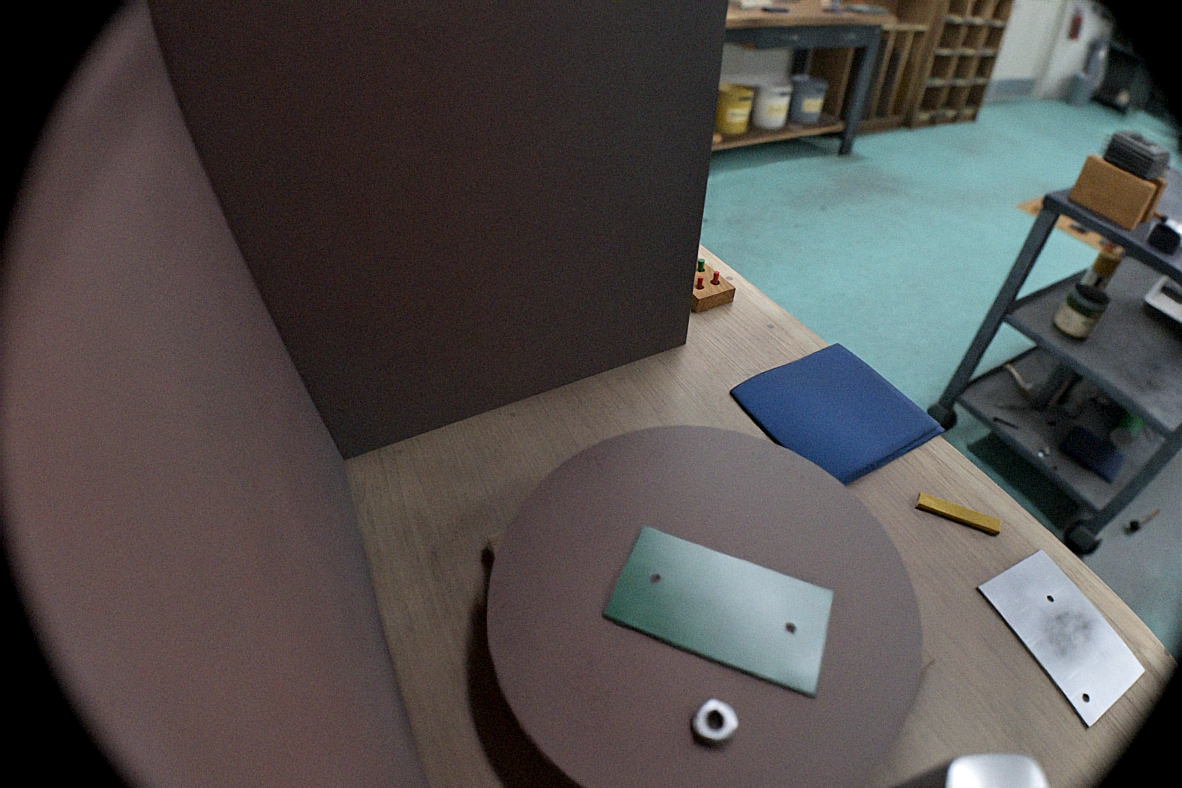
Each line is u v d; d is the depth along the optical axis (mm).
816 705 336
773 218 2875
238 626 169
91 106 162
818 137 3850
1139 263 1716
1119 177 1060
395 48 338
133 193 194
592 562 411
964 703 373
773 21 2641
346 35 319
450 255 454
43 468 97
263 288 395
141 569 124
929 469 536
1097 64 5105
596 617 380
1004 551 466
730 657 357
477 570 456
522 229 470
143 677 106
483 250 465
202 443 196
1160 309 1437
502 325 526
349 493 500
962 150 3818
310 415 444
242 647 165
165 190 236
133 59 219
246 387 282
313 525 324
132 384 153
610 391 615
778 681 345
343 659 275
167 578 136
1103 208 1118
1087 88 5034
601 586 397
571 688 345
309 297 418
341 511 430
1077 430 1548
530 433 568
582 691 344
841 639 368
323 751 194
